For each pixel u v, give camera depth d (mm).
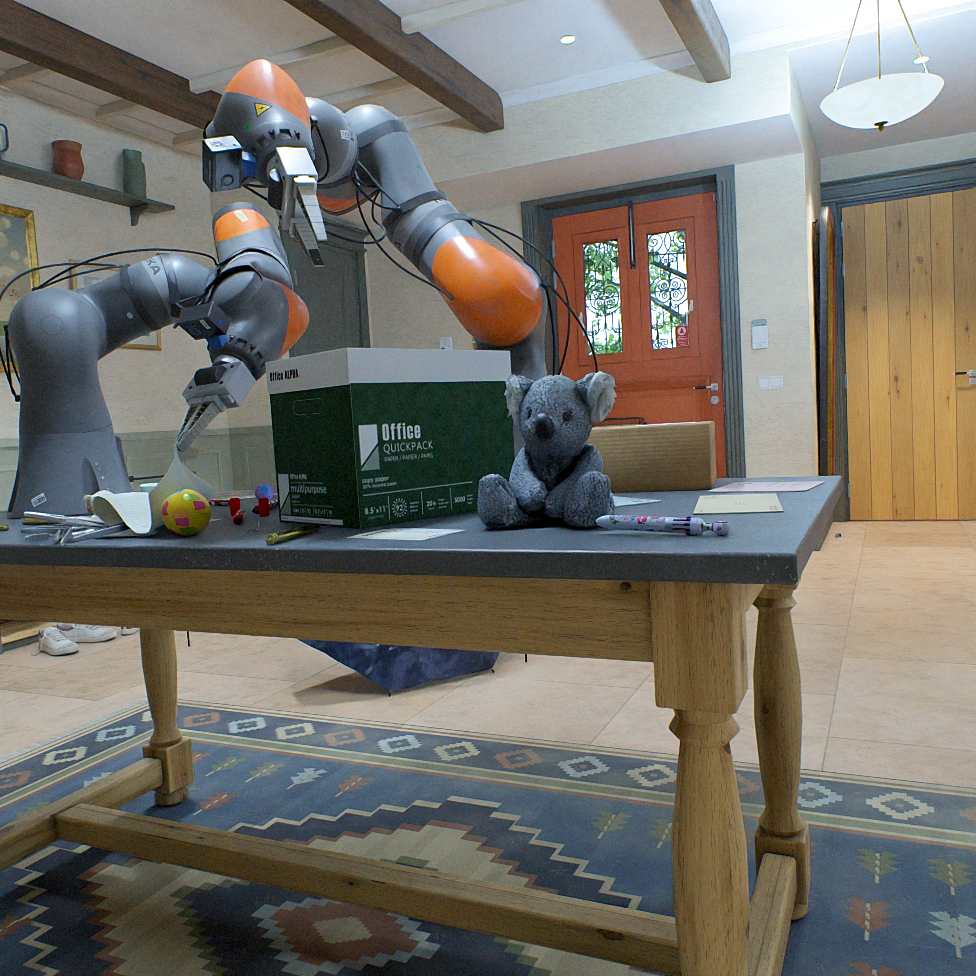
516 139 4999
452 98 4500
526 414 1071
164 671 2103
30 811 2148
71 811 1841
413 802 2070
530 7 3942
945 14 4049
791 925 1494
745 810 1929
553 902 1388
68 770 2404
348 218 6016
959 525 5933
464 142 5138
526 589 991
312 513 1223
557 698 2789
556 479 1085
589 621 962
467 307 1551
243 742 2542
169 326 5291
